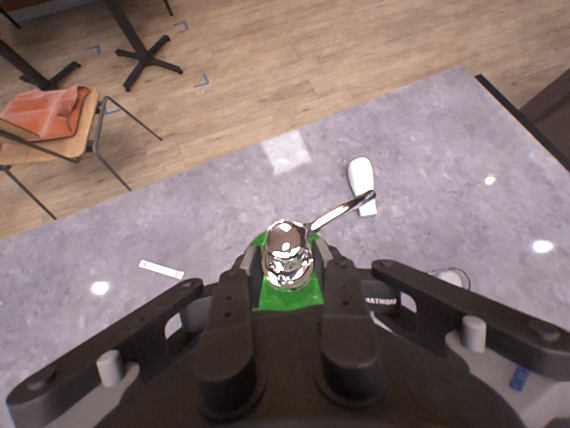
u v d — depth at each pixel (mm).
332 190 548
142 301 476
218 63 1766
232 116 1588
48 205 1400
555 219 508
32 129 978
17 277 501
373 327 52
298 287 141
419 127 601
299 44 1809
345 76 1681
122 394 59
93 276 496
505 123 597
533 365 52
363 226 516
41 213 1383
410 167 562
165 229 528
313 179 559
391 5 1935
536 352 52
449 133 592
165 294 93
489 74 1646
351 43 1796
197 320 97
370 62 1721
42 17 2023
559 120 1017
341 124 612
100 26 1958
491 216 515
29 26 1987
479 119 604
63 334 459
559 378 50
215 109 1614
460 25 1827
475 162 562
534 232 500
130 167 1474
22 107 1012
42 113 997
